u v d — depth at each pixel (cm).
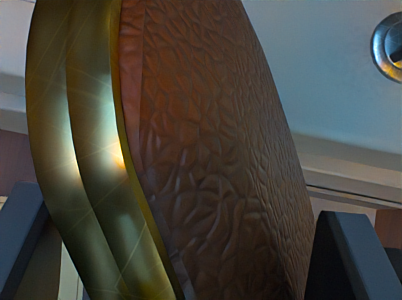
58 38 10.0
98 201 9.7
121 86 9.9
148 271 10.1
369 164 31.0
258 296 11.8
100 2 10.1
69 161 9.6
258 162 12.2
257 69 13.5
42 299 11.0
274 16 26.4
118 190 9.6
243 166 11.5
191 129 10.6
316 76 26.5
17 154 40.5
